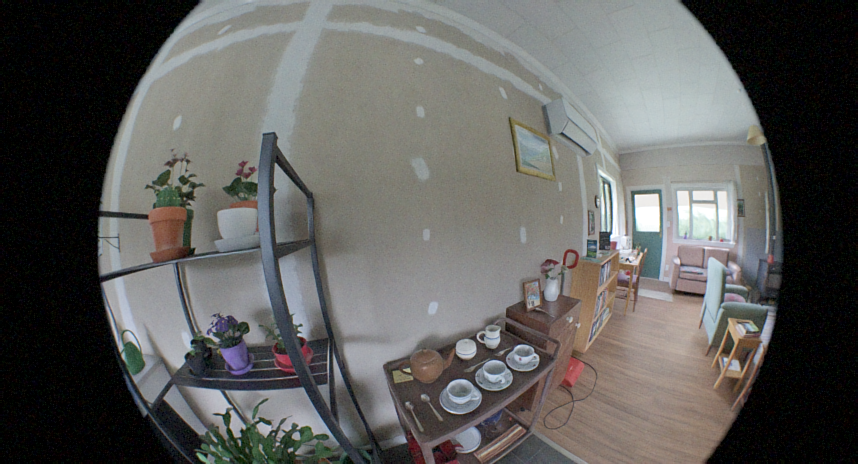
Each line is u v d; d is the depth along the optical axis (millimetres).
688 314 1111
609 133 2275
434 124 789
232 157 399
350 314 672
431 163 797
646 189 2543
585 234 1669
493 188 978
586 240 1693
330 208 618
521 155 1075
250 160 443
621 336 1425
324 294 623
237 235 212
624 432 468
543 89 1264
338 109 583
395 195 733
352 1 452
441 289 862
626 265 1778
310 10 362
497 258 1021
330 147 593
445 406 499
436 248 836
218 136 344
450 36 782
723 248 970
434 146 798
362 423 689
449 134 830
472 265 939
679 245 1979
